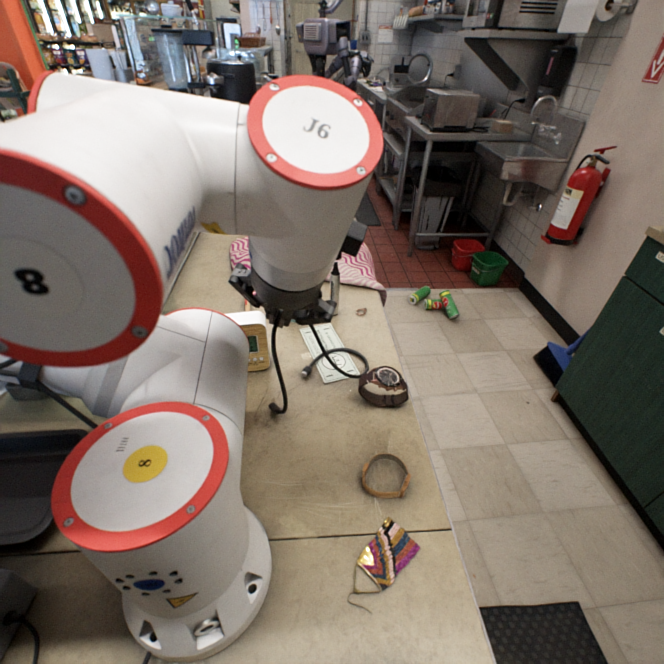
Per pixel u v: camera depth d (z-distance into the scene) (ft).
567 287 7.170
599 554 4.240
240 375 1.279
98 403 1.095
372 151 0.702
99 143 0.419
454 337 7.253
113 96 0.585
